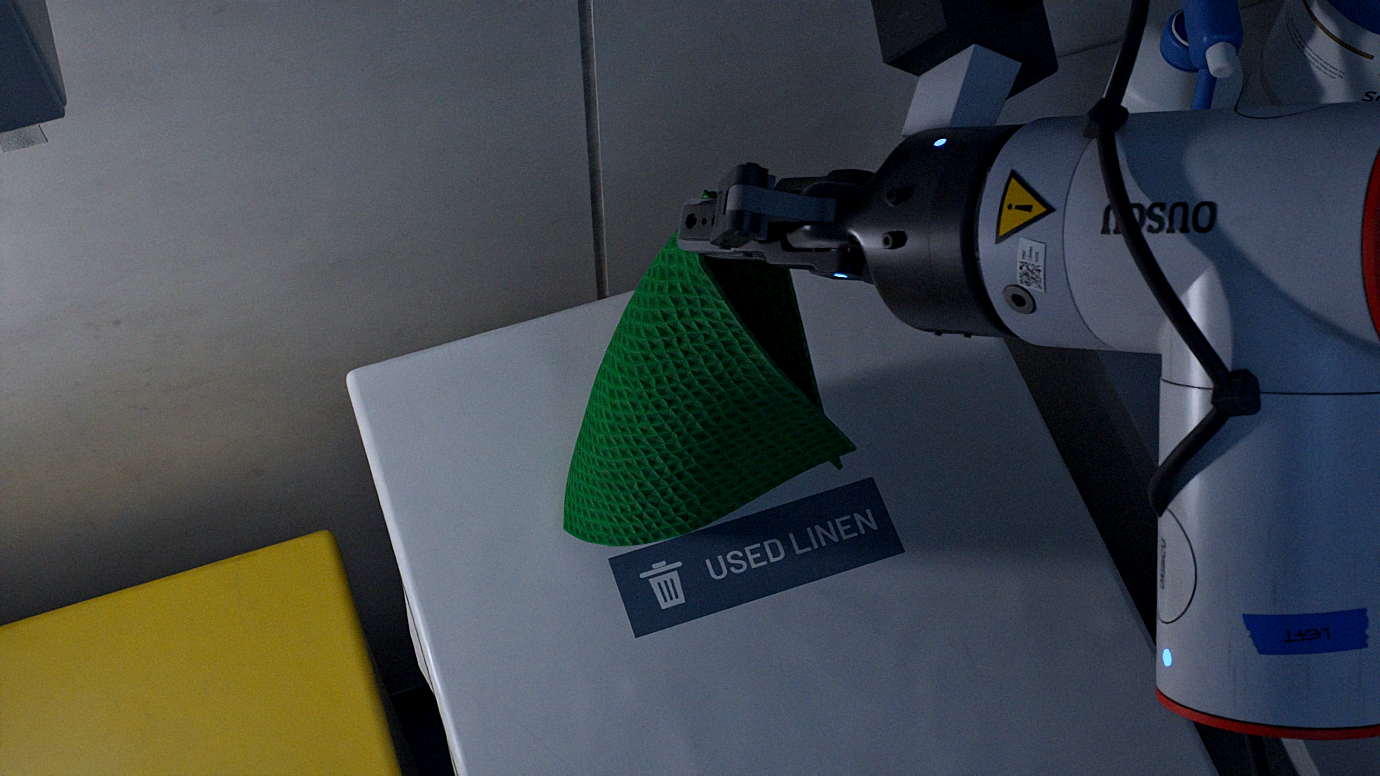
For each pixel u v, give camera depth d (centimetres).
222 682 120.6
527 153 104.6
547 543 98.2
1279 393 50.1
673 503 89.0
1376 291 47.5
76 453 116.4
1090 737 93.5
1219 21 93.9
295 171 98.6
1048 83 113.5
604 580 97.2
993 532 99.1
